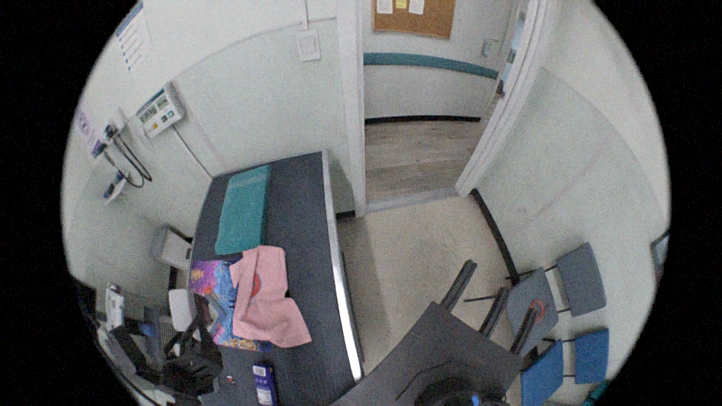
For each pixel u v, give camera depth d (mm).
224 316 324
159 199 708
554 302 562
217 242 431
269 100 550
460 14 984
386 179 1663
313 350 316
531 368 377
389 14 1037
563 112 476
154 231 824
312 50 429
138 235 663
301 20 335
